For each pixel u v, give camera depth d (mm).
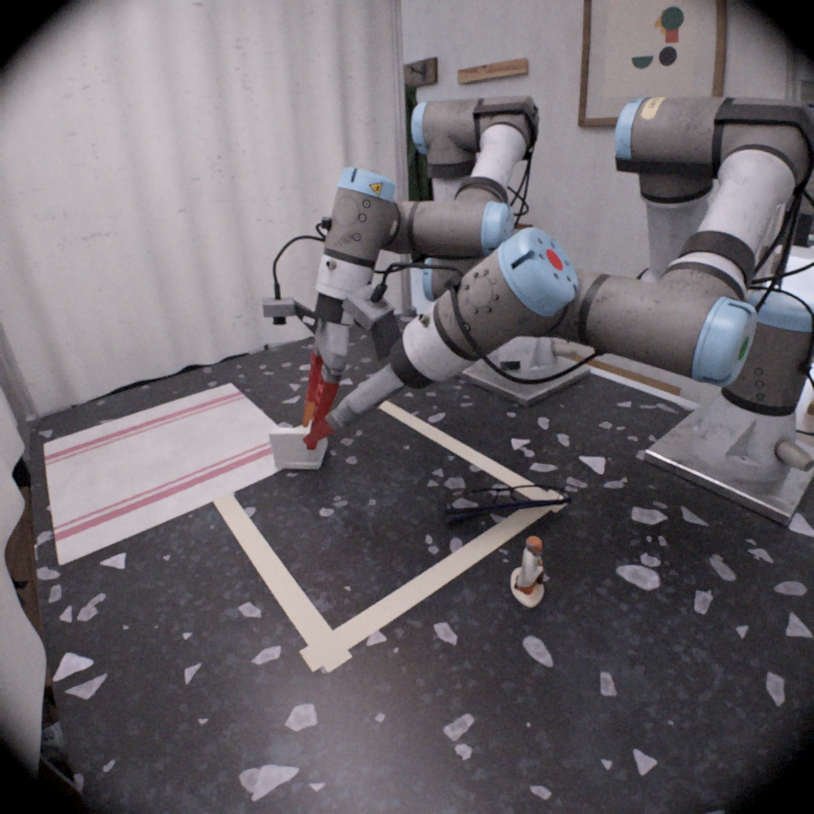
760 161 326
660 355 327
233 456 640
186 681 353
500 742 308
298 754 305
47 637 383
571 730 312
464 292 343
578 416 704
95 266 762
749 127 340
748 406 511
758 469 515
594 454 614
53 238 693
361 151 994
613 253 1533
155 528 516
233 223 882
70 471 618
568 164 1541
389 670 362
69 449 669
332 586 440
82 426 733
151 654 374
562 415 708
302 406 766
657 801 261
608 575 436
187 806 269
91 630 393
